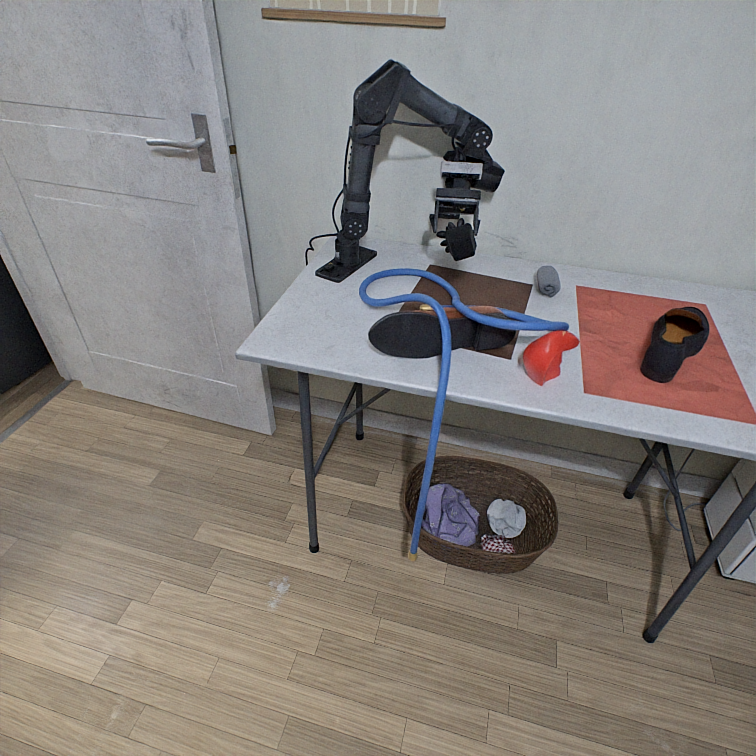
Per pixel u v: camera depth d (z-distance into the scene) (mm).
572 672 1265
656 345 927
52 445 1806
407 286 1213
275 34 1184
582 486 1721
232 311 1534
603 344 1044
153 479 1700
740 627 1363
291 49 1195
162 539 1526
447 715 1186
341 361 979
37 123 1338
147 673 1240
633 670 1272
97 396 2011
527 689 1233
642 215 1216
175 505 1621
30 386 2048
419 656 1286
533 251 1341
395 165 1298
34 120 1336
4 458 1754
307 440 1223
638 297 1198
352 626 1340
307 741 1140
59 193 1463
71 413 1934
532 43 1065
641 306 1166
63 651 1275
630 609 1394
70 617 1340
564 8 1016
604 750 1141
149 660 1263
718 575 1479
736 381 960
